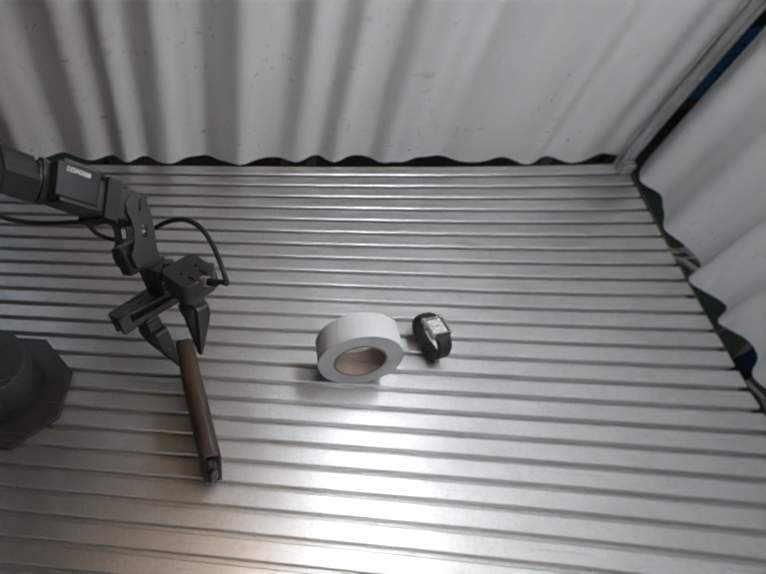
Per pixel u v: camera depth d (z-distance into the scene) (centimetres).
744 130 73.3
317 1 75.9
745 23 72.5
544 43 77.5
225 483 65.3
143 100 92.6
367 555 58.1
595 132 87.7
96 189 47.5
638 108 86.3
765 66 71.6
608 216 84.5
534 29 76.4
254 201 93.4
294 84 87.3
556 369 69.6
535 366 70.1
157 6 78.1
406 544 58.5
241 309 79.5
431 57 80.4
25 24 85.2
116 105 92.7
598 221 84.2
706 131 78.6
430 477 63.7
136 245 53.3
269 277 82.8
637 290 75.9
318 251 85.2
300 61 83.7
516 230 84.5
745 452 61.9
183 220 51.7
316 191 93.7
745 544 56.4
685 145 81.3
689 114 82.3
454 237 84.7
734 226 73.3
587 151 90.8
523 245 82.5
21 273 87.6
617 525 58.1
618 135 90.2
